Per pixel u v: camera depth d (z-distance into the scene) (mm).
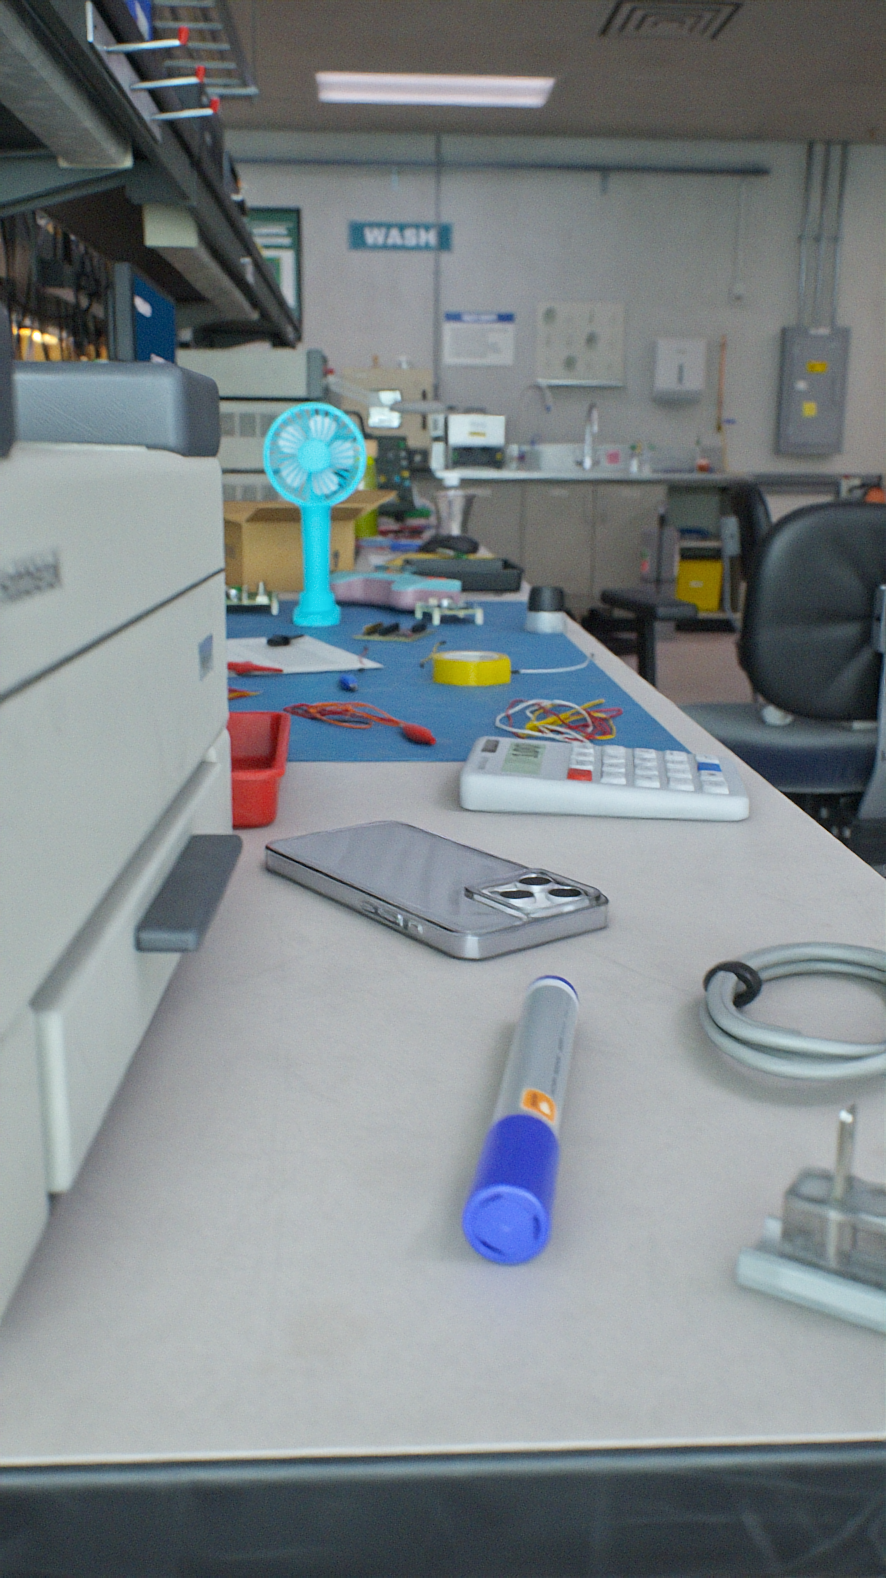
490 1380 268
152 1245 312
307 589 1447
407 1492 248
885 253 8031
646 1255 310
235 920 530
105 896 379
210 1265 305
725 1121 373
